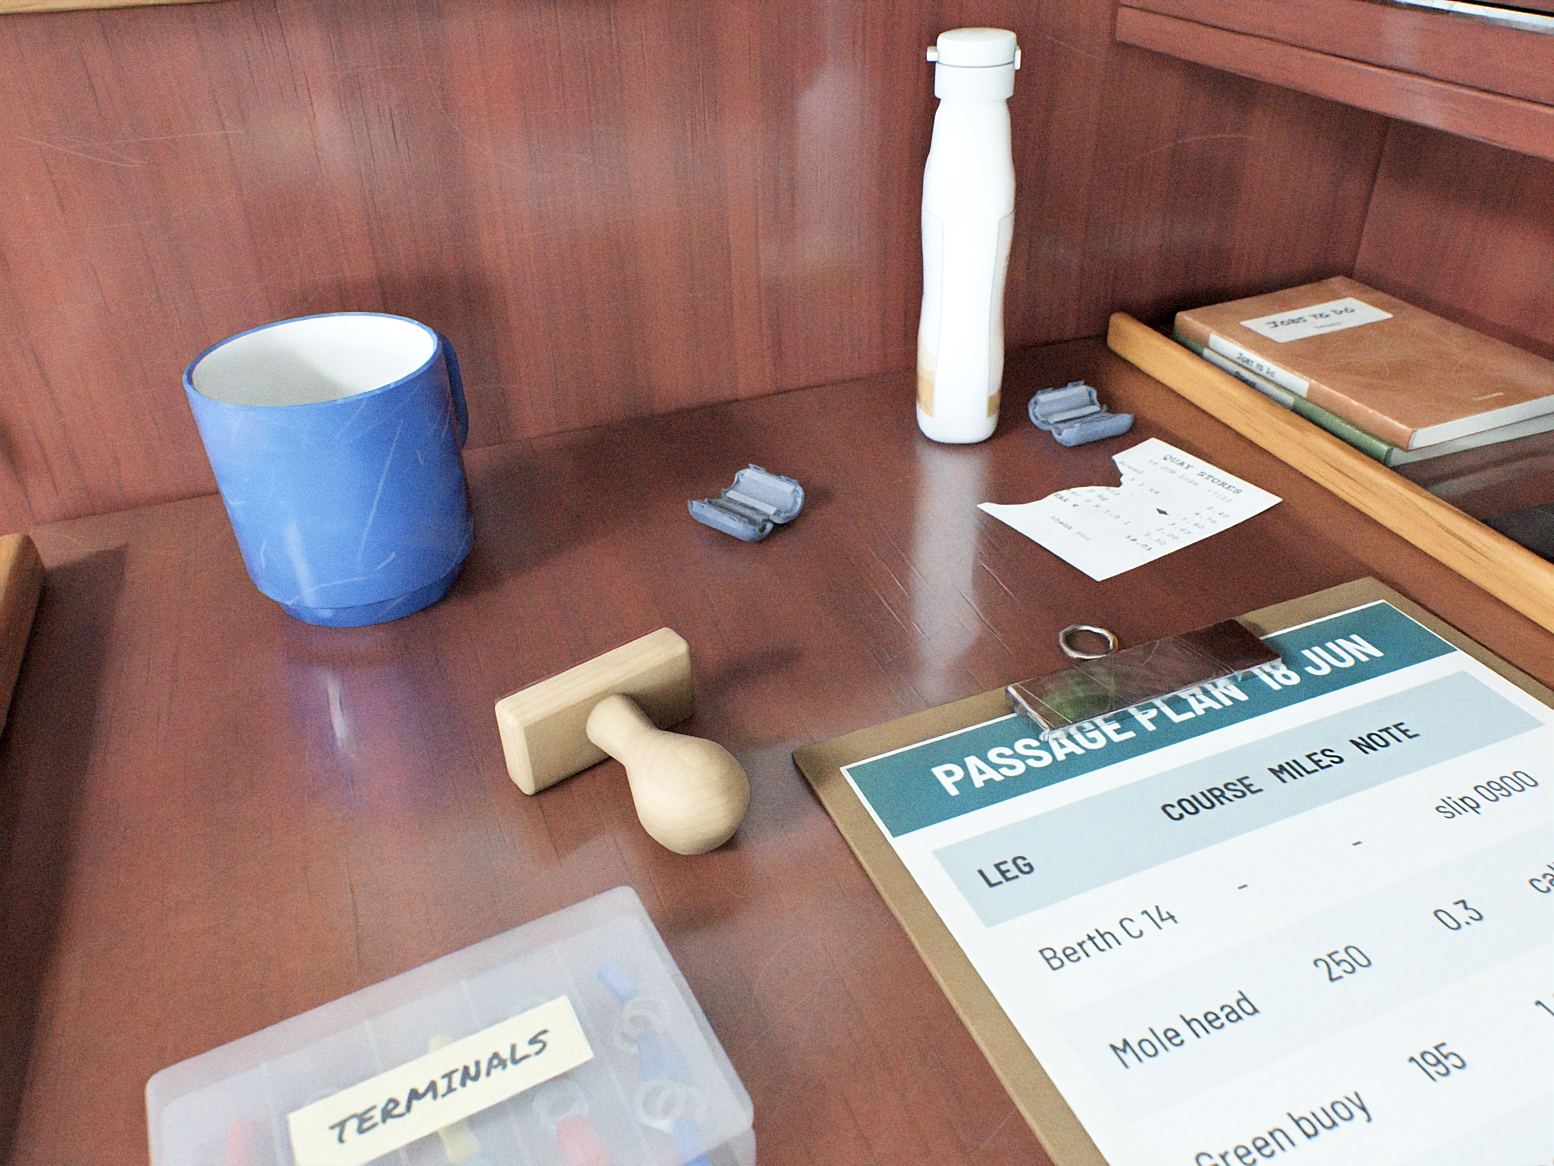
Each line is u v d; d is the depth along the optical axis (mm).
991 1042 289
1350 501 494
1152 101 597
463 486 453
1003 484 520
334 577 425
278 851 353
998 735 378
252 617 453
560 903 333
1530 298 591
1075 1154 265
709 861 344
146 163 466
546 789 371
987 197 489
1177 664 394
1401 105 426
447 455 436
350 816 364
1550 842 335
